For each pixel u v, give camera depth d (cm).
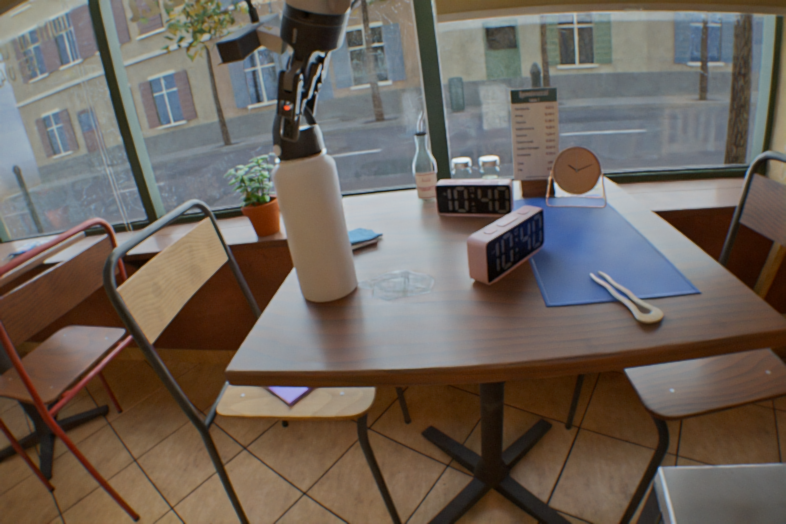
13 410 146.0
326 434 127.5
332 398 80.5
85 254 94.0
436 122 128.3
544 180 90.5
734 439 96.2
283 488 108.9
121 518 98.9
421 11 113.8
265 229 123.3
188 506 103.5
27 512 98.5
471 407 130.8
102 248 100.5
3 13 113.0
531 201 86.6
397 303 56.1
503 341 45.2
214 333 162.3
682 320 42.5
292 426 132.2
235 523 98.3
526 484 100.5
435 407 133.2
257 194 119.4
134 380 162.7
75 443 127.7
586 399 124.5
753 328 38.4
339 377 44.3
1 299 70.1
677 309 44.6
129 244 69.9
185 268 87.6
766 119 111.3
